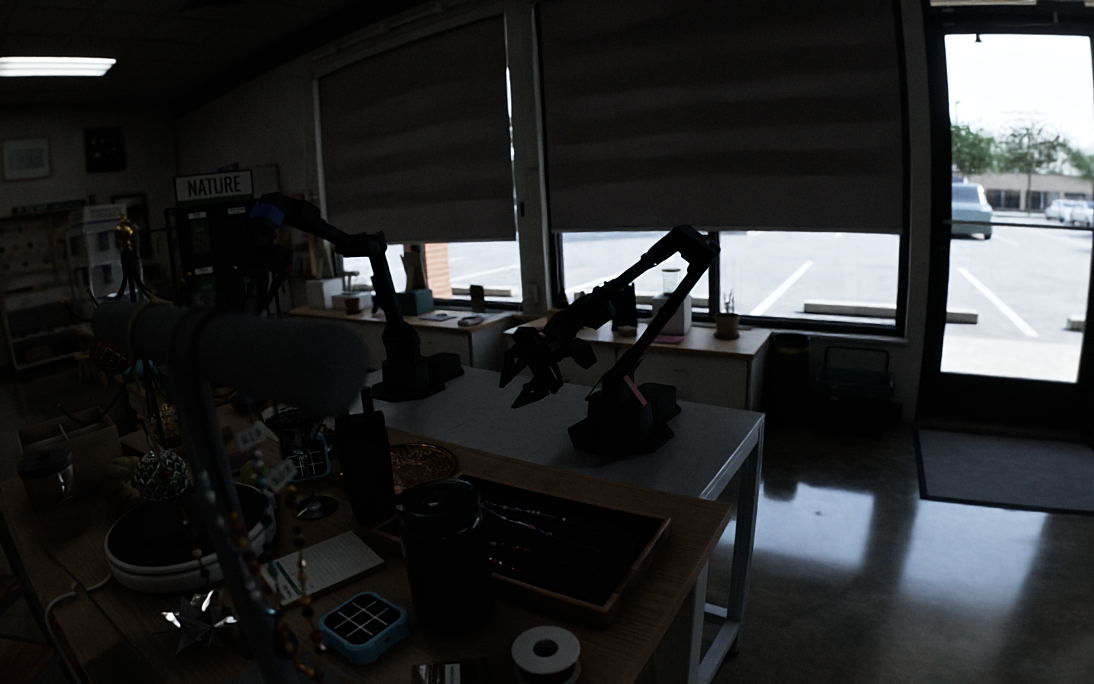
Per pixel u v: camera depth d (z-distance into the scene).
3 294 4.570
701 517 0.729
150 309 0.322
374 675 0.472
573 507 0.758
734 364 2.617
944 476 2.070
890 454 2.353
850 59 2.487
